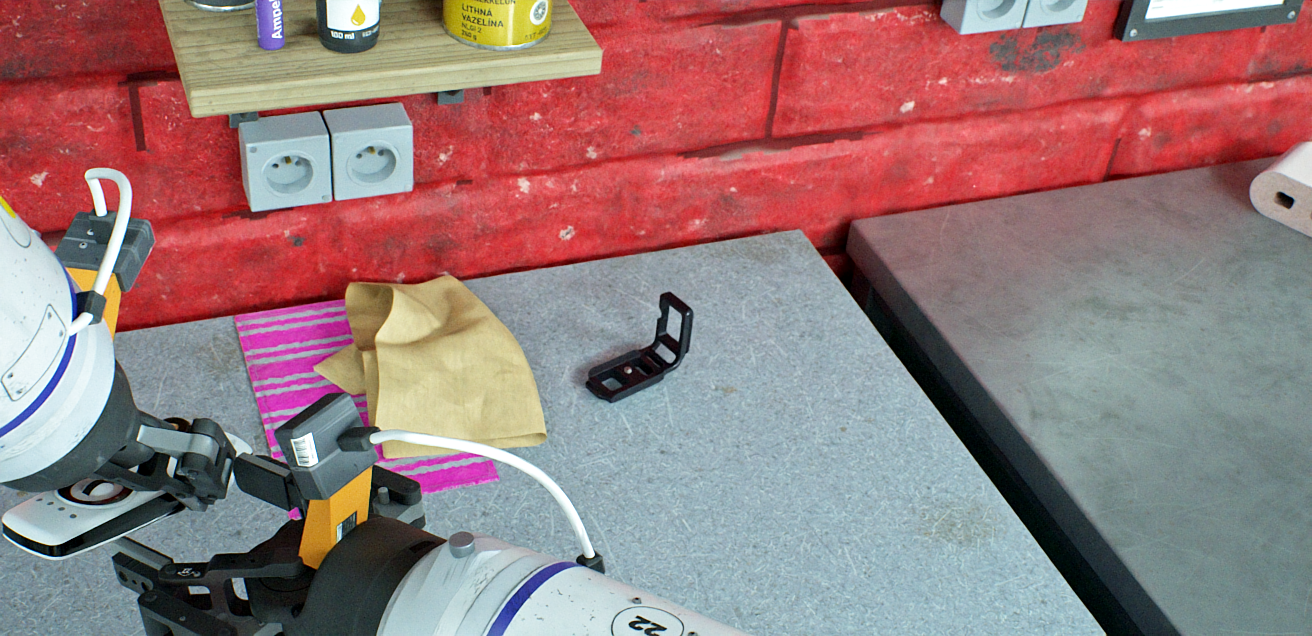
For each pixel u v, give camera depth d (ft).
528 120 4.771
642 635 2.083
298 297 4.866
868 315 5.525
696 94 4.957
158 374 4.473
